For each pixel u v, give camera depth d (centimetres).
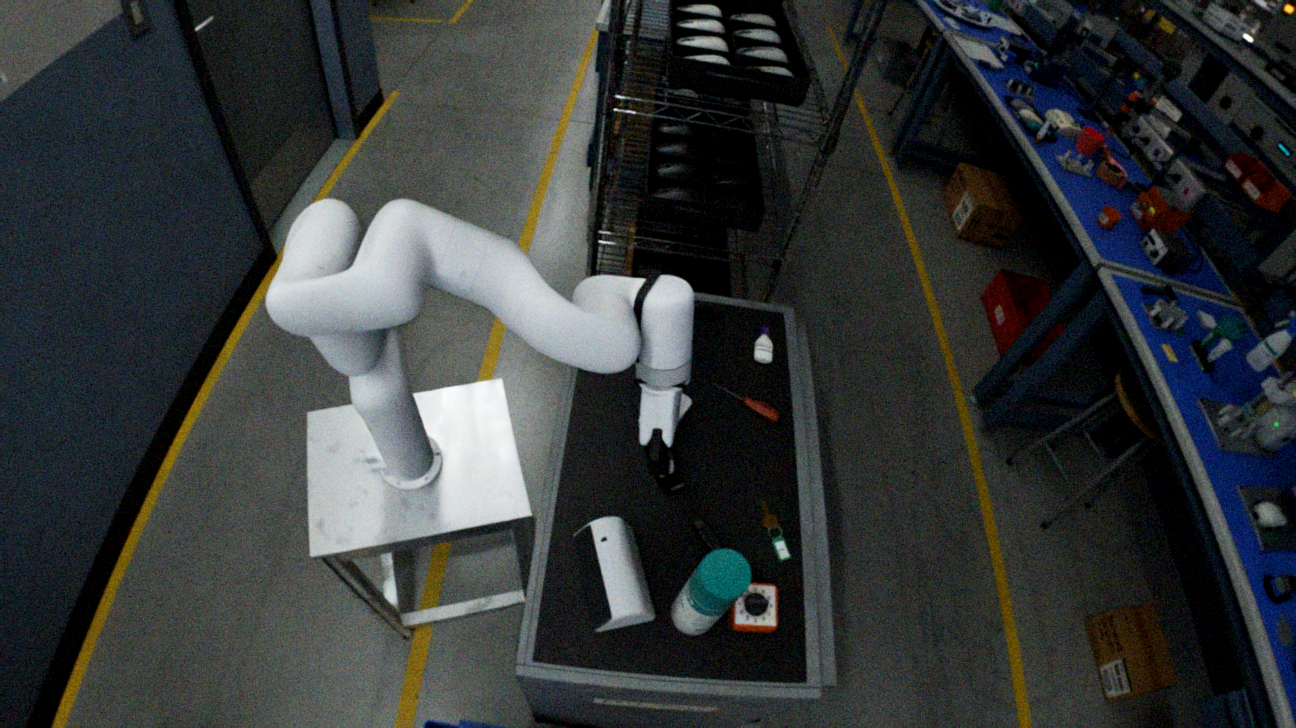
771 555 91.6
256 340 209.0
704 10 129.6
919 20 541.0
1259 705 91.7
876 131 366.4
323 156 280.1
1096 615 184.4
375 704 144.4
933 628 177.6
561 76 352.7
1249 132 347.4
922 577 188.2
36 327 116.5
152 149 149.1
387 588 151.9
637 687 77.3
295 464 182.7
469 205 268.6
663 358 77.4
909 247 294.9
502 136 305.2
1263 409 120.4
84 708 124.3
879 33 489.6
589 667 78.1
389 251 58.0
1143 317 152.1
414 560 171.0
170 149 157.2
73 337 129.8
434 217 63.0
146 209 151.9
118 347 148.4
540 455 198.6
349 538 101.3
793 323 122.1
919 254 292.6
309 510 103.0
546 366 220.5
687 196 138.3
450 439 116.5
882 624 177.1
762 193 140.4
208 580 154.9
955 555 194.4
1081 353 268.1
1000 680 168.1
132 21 127.0
